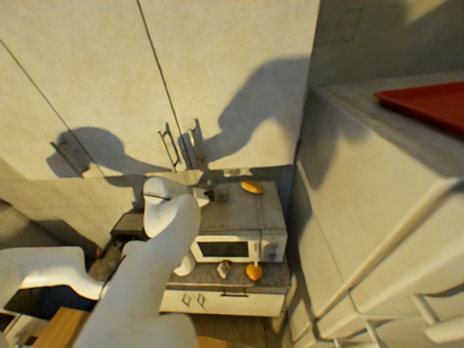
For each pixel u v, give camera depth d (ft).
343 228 1.492
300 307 3.081
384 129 1.074
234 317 4.488
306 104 2.212
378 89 1.690
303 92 1.376
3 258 1.174
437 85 1.345
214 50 1.232
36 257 1.253
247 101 1.447
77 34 1.219
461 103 1.204
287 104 1.443
